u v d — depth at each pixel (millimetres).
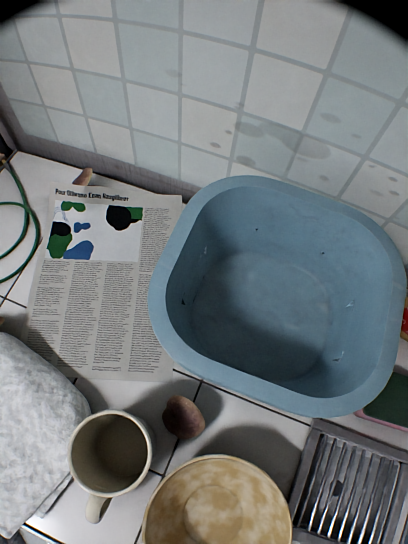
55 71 361
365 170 334
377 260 343
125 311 427
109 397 392
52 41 318
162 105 361
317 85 272
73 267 446
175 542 323
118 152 467
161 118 380
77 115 423
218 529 341
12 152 525
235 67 287
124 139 437
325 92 275
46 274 441
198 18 252
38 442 336
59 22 291
